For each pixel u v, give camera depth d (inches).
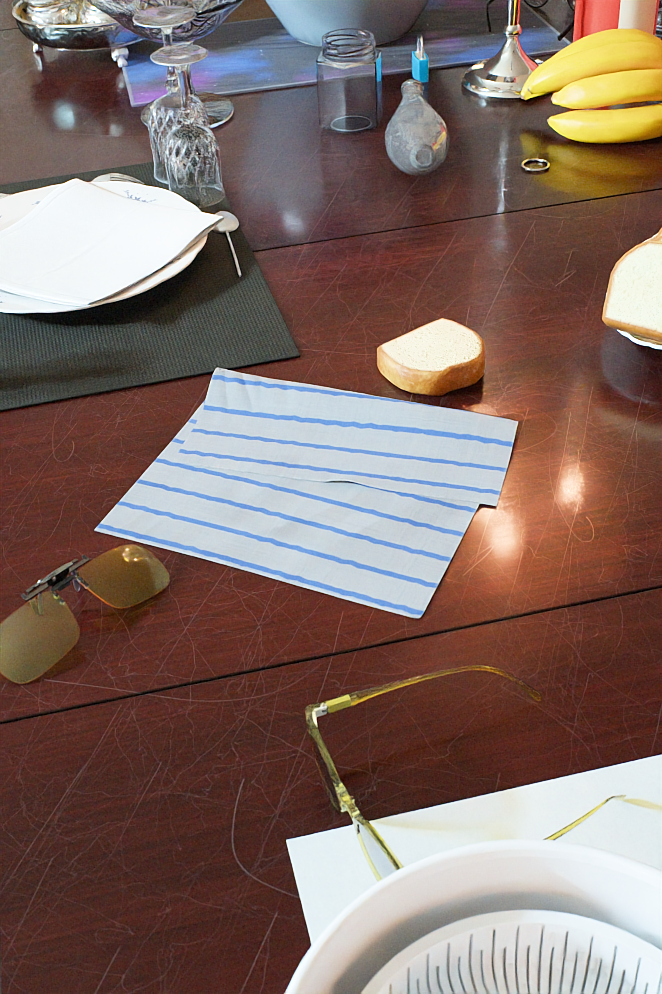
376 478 35.40
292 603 31.65
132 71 62.87
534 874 20.93
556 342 40.85
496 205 49.06
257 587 32.19
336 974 19.98
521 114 56.25
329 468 35.91
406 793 26.79
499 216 48.29
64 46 62.37
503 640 30.25
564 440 36.57
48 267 45.24
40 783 27.49
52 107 59.81
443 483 35.09
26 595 32.39
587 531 33.29
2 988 23.66
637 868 20.16
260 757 27.76
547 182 50.49
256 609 31.54
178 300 44.11
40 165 54.39
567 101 52.90
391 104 57.97
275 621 31.16
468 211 48.77
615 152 52.48
